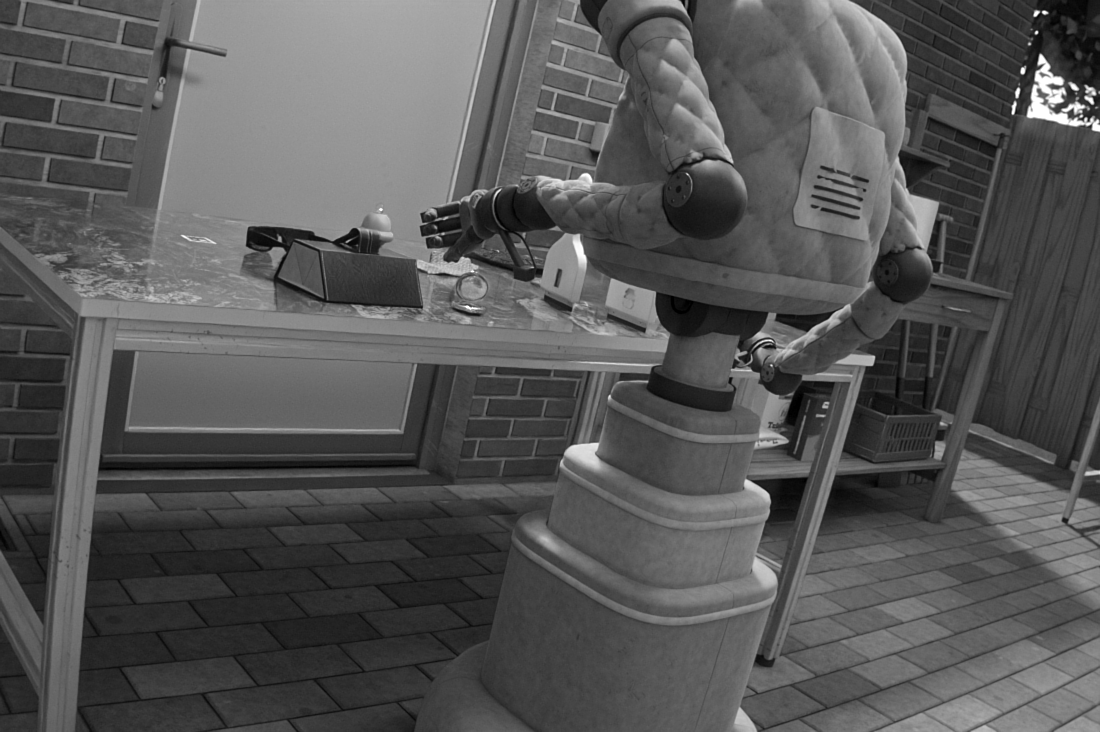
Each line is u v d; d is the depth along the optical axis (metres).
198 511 2.534
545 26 2.963
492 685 1.654
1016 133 5.874
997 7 4.288
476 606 2.396
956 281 3.553
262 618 2.100
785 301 1.461
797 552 2.352
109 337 1.231
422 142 2.947
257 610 2.127
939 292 3.477
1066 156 5.644
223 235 1.875
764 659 2.404
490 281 2.049
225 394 2.793
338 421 3.040
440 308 1.641
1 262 1.512
